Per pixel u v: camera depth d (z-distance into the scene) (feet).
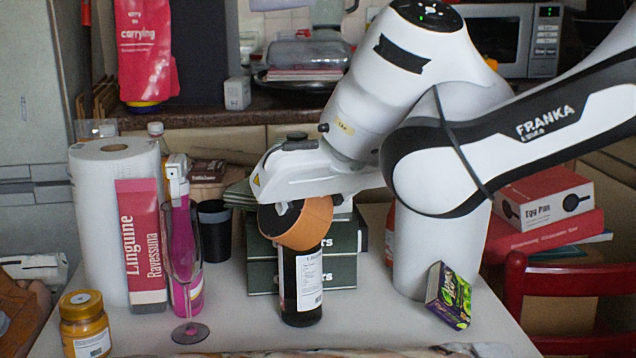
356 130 2.015
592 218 3.921
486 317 3.117
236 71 6.007
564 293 3.423
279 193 2.225
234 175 3.921
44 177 5.120
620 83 1.369
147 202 2.992
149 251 3.048
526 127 1.493
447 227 3.096
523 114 1.484
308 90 5.073
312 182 2.263
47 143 5.033
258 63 6.441
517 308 3.497
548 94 1.446
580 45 7.800
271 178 2.133
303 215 2.423
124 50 5.193
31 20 4.710
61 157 5.090
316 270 2.957
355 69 1.924
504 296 3.503
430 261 3.165
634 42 1.370
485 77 1.833
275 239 2.481
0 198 5.116
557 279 3.396
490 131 1.534
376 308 3.208
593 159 5.597
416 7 1.789
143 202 2.989
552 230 3.894
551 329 4.157
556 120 1.456
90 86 5.146
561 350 3.647
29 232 5.253
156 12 5.179
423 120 1.661
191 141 5.379
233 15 5.838
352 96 1.976
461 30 1.786
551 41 6.430
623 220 5.212
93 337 2.724
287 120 5.362
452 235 3.117
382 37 1.805
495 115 1.524
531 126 1.486
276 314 3.160
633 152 5.029
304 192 2.299
